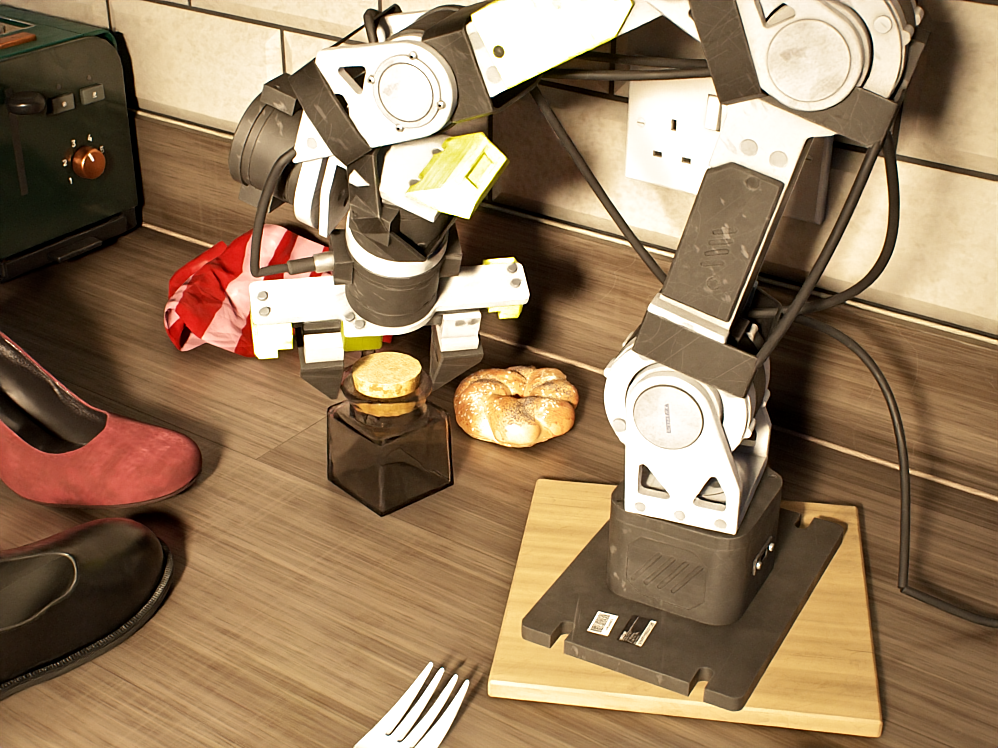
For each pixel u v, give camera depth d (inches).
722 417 30.07
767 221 27.12
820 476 37.99
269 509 36.37
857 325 37.44
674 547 30.75
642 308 41.17
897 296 36.94
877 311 37.30
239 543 35.06
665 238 40.36
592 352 42.85
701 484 29.84
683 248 27.97
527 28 27.08
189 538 35.22
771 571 32.89
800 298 27.22
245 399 41.31
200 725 29.42
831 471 38.21
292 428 39.90
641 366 29.63
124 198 50.60
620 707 29.82
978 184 34.71
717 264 27.88
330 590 33.44
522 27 27.10
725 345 28.30
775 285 38.74
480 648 31.66
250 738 29.10
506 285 34.36
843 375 38.26
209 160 49.20
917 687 30.66
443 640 31.89
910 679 30.89
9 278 47.31
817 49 25.00
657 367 29.34
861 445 38.77
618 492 31.58
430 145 30.40
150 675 30.76
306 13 44.66
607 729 29.44
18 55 45.47
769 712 29.33
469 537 35.38
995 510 36.65
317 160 30.03
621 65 39.04
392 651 31.54
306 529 35.61
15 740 28.99
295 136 30.63
